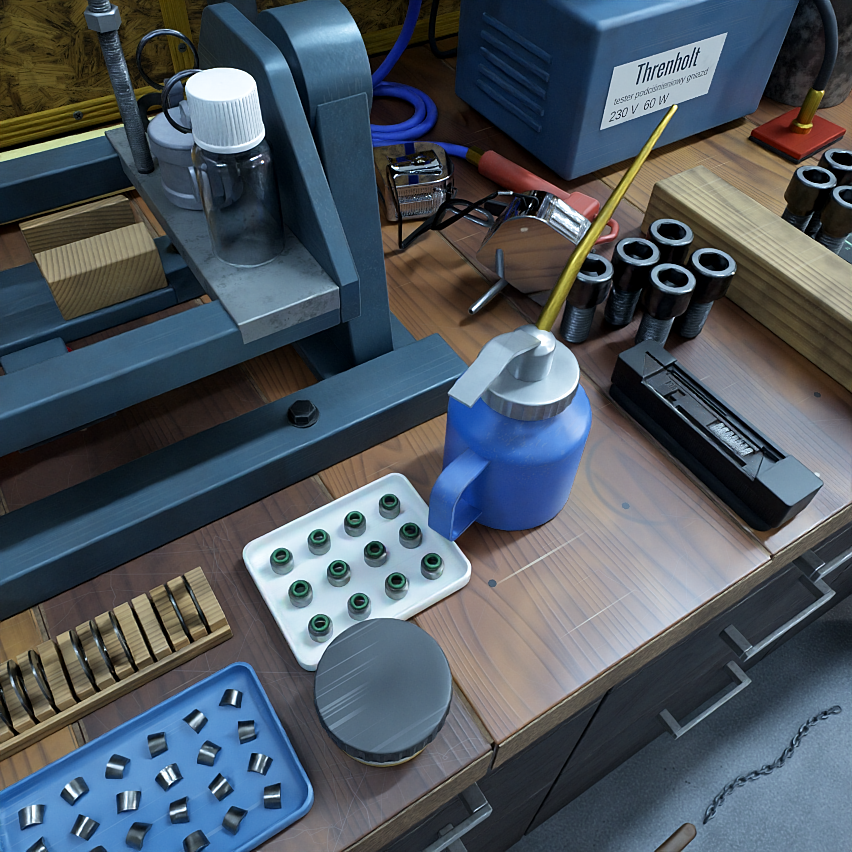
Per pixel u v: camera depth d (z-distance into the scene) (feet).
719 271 1.598
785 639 3.917
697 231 1.836
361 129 1.299
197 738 1.149
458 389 1.073
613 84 1.920
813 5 2.249
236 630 1.271
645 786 3.854
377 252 1.458
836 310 1.609
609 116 1.991
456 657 1.252
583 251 1.166
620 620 1.303
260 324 1.192
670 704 3.064
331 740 1.164
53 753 1.140
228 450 1.383
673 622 1.305
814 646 4.360
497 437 1.246
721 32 2.014
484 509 1.368
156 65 2.225
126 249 1.255
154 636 1.201
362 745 1.055
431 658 1.137
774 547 1.406
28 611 1.280
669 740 4.000
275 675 1.225
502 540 1.396
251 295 1.211
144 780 1.111
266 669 1.230
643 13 1.825
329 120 1.259
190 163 1.273
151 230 1.947
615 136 2.061
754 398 1.641
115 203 1.312
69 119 2.186
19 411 1.058
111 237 1.256
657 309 1.593
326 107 1.243
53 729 1.149
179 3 2.139
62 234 1.297
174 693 1.202
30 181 1.409
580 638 1.280
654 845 3.687
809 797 3.849
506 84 2.116
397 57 2.269
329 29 1.214
